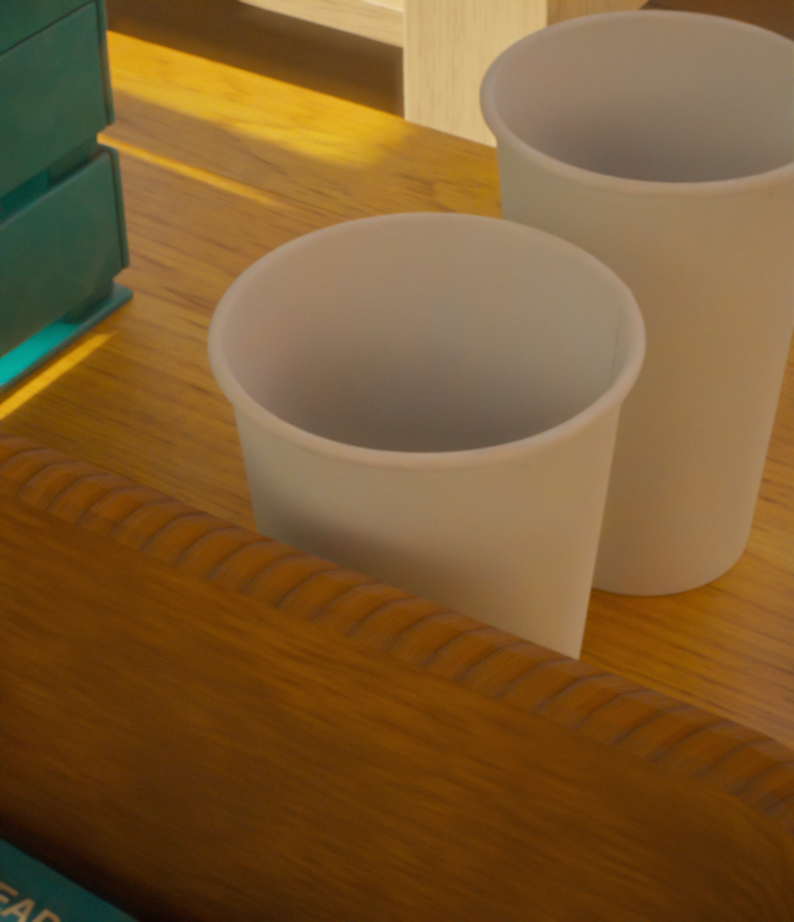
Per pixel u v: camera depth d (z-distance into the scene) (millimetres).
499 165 547
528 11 895
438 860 438
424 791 431
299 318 498
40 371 687
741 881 394
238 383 479
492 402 519
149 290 721
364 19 953
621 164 597
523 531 452
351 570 424
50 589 464
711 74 579
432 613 413
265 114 810
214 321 467
